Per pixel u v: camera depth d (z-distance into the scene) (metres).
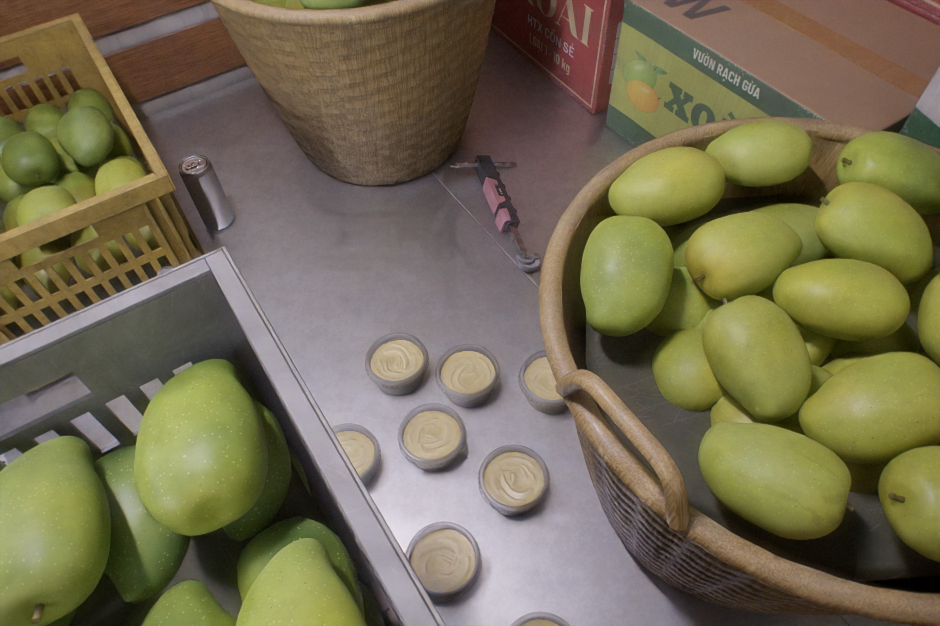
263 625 0.351
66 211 0.905
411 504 0.957
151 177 0.939
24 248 0.900
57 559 0.374
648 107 1.294
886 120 0.982
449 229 1.271
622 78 1.317
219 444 0.405
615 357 0.675
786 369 0.555
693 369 0.626
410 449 0.965
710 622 0.852
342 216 1.301
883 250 0.636
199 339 0.489
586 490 0.960
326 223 1.292
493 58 1.592
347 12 0.946
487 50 1.612
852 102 1.009
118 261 1.028
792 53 1.088
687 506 0.493
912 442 0.520
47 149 1.063
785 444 0.504
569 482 0.968
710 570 0.615
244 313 0.427
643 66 1.254
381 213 1.302
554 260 0.660
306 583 0.370
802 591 0.477
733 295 0.635
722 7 1.175
